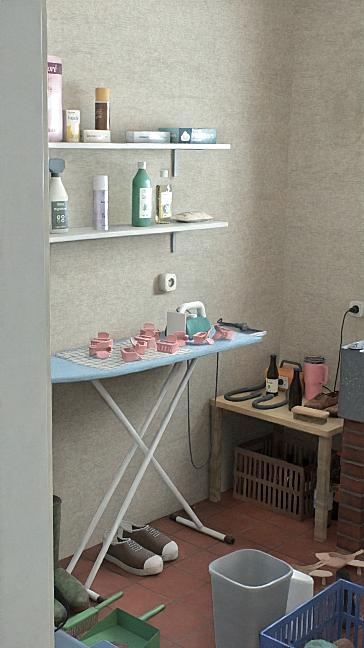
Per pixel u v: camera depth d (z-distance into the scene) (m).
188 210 3.873
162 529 3.929
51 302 3.392
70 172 3.364
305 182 4.285
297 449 4.356
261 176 4.207
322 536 3.828
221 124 3.945
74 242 3.430
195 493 4.205
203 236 3.970
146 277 3.746
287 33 4.187
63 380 3.040
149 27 3.545
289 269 4.420
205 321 3.758
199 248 3.963
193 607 3.282
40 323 0.931
